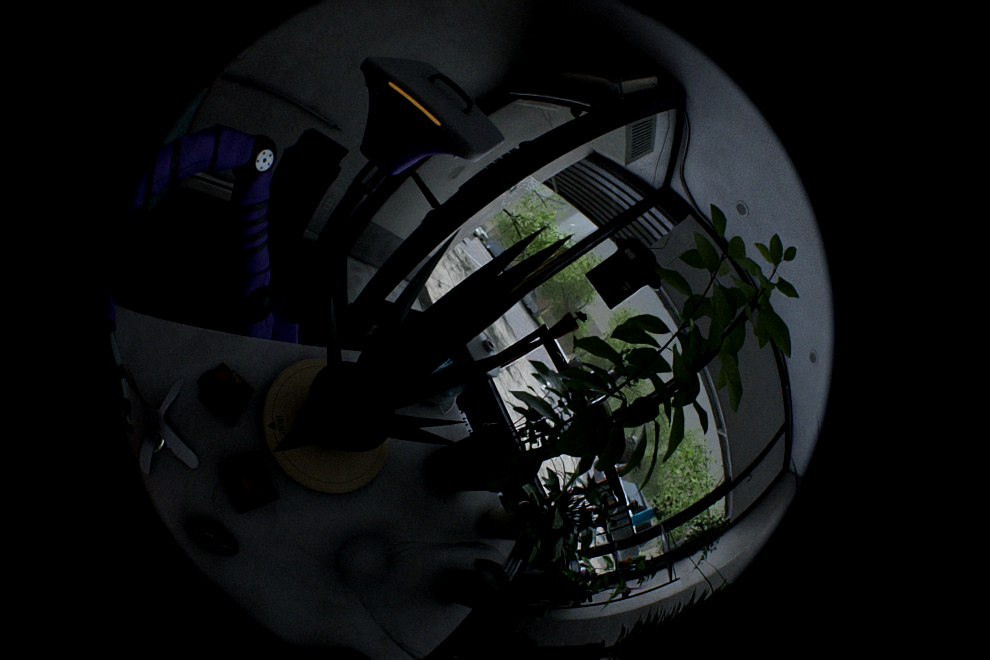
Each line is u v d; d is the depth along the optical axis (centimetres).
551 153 54.8
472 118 23.5
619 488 59.4
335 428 14.2
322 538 12.8
